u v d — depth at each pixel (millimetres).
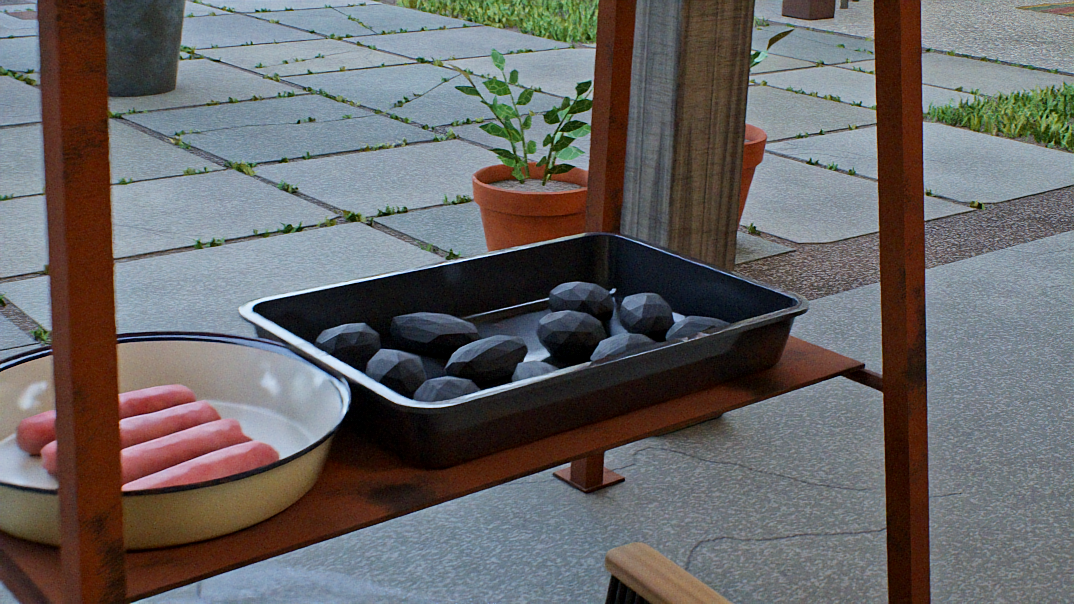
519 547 1283
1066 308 1953
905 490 1070
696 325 1058
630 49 1212
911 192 1009
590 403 948
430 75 3430
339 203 2334
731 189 1479
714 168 1455
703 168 1445
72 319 647
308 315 1048
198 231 2158
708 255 1485
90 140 639
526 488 1393
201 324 1787
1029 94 3437
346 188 2424
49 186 646
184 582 758
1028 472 1462
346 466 892
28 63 3419
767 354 1050
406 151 2689
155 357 970
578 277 1202
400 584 1216
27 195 2327
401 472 886
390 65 3548
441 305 1119
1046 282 2060
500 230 1928
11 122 2815
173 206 2283
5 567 776
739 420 1563
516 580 1228
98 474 668
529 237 1916
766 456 1479
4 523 787
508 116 1890
